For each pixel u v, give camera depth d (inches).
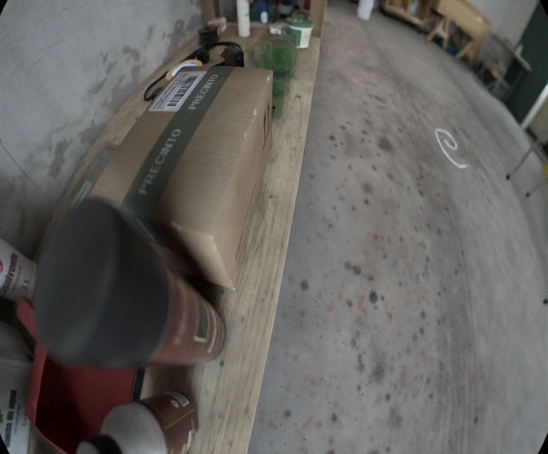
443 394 11.71
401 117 29.67
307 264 17.43
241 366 8.42
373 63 40.44
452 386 11.87
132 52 18.01
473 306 15.14
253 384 8.08
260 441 11.21
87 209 2.45
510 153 33.78
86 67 12.50
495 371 11.44
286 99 17.81
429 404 11.56
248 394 7.86
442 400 11.48
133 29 16.75
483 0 53.43
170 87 9.64
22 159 7.99
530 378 9.44
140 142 7.51
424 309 15.45
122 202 6.07
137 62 19.41
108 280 2.03
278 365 13.77
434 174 23.81
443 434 10.04
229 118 8.13
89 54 12.29
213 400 7.62
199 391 7.74
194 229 5.81
